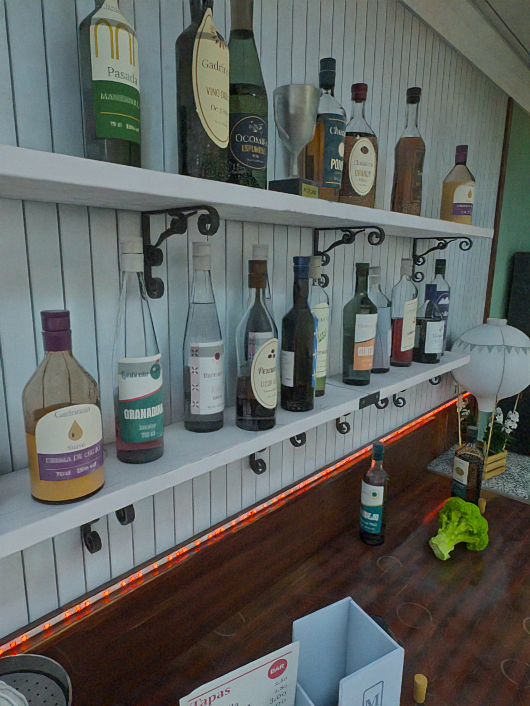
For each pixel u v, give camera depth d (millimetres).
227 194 624
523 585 1149
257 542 1063
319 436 1224
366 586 1138
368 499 1276
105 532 784
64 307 679
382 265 1330
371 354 1113
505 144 1892
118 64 578
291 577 1167
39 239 636
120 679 830
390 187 1298
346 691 636
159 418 688
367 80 1141
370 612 1054
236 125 702
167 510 877
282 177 971
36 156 444
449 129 1516
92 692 790
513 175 2056
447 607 1072
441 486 1649
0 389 628
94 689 792
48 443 546
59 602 743
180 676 886
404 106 1287
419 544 1310
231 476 995
